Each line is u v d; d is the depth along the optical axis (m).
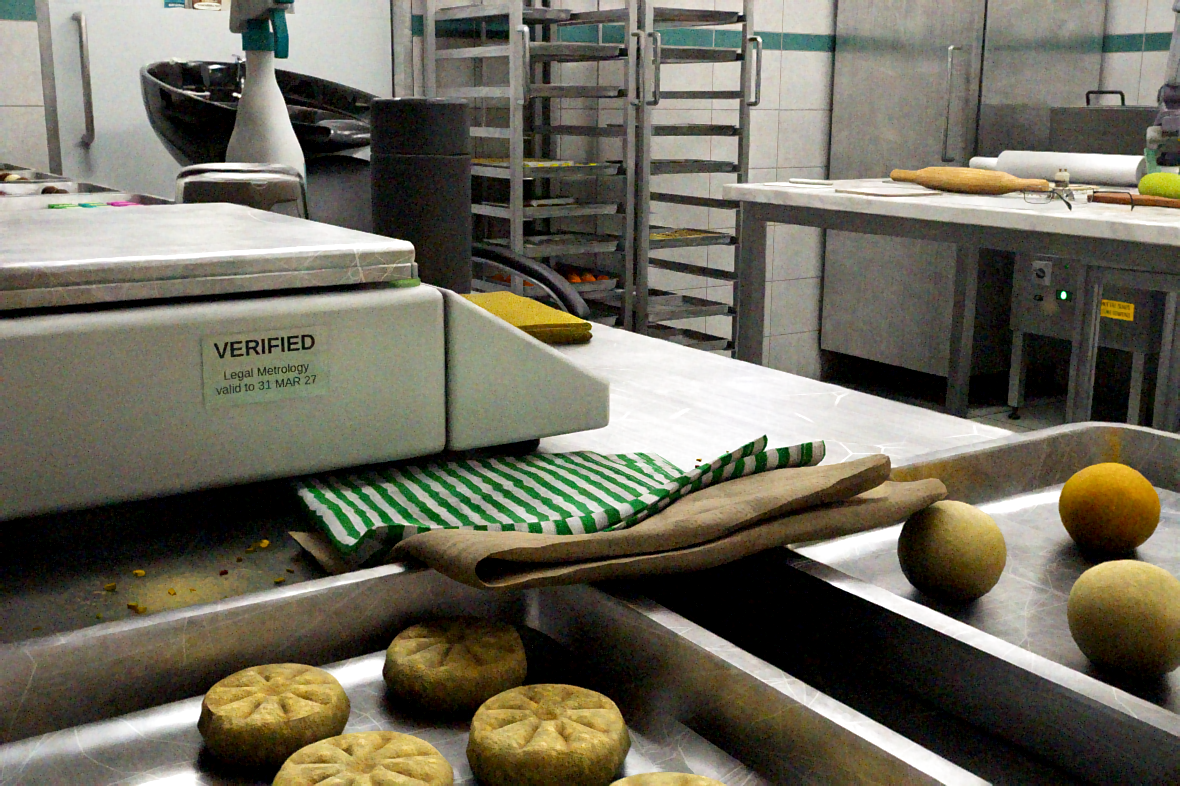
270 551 0.466
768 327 4.588
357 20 3.599
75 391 0.458
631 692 0.338
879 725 0.277
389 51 3.669
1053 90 4.235
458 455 0.594
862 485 0.396
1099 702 0.289
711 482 0.435
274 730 0.302
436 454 0.595
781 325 4.622
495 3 3.746
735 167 3.722
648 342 0.877
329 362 0.510
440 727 0.328
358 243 0.523
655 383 0.749
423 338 0.532
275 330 0.495
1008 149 4.165
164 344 0.472
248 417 0.496
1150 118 3.754
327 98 3.138
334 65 3.586
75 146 3.248
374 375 0.522
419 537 0.366
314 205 2.700
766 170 4.444
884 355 4.452
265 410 0.499
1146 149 2.521
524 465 0.568
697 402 0.703
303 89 3.161
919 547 0.408
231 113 2.616
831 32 4.491
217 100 2.985
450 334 0.540
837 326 4.629
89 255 0.476
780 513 0.392
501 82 3.806
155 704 0.327
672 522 0.361
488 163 3.508
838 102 4.496
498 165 3.410
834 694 0.357
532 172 3.333
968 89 4.022
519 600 0.380
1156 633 0.348
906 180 2.500
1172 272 2.632
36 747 0.310
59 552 0.463
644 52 3.379
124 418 0.469
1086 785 0.310
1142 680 0.358
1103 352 4.489
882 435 0.636
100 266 0.464
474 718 0.303
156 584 0.433
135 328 0.465
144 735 0.322
